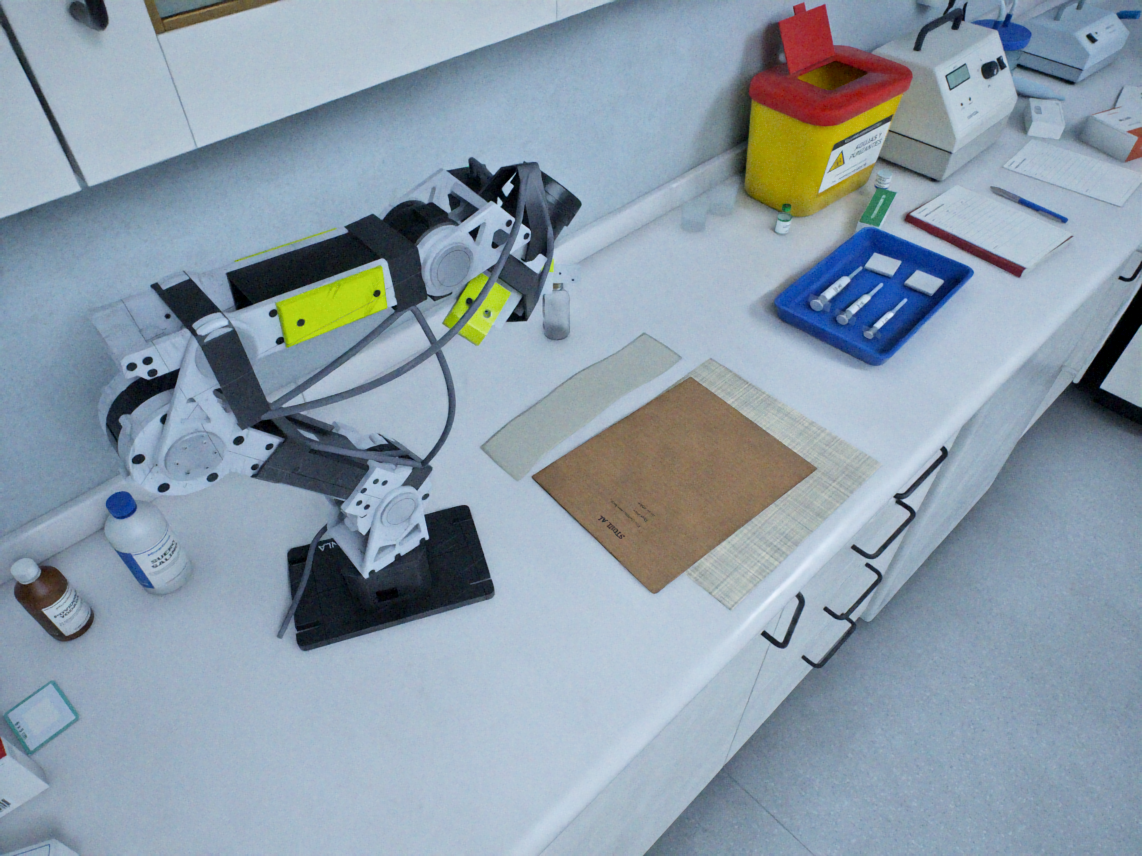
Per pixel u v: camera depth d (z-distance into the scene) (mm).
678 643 819
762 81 1288
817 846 1510
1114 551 1969
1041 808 1555
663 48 1181
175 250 825
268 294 555
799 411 1050
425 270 611
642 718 765
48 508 883
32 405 808
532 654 812
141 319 550
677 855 1501
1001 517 2043
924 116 1398
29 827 700
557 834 712
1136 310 2591
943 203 1373
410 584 829
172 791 721
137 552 803
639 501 940
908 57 1375
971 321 1176
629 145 1246
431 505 945
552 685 788
